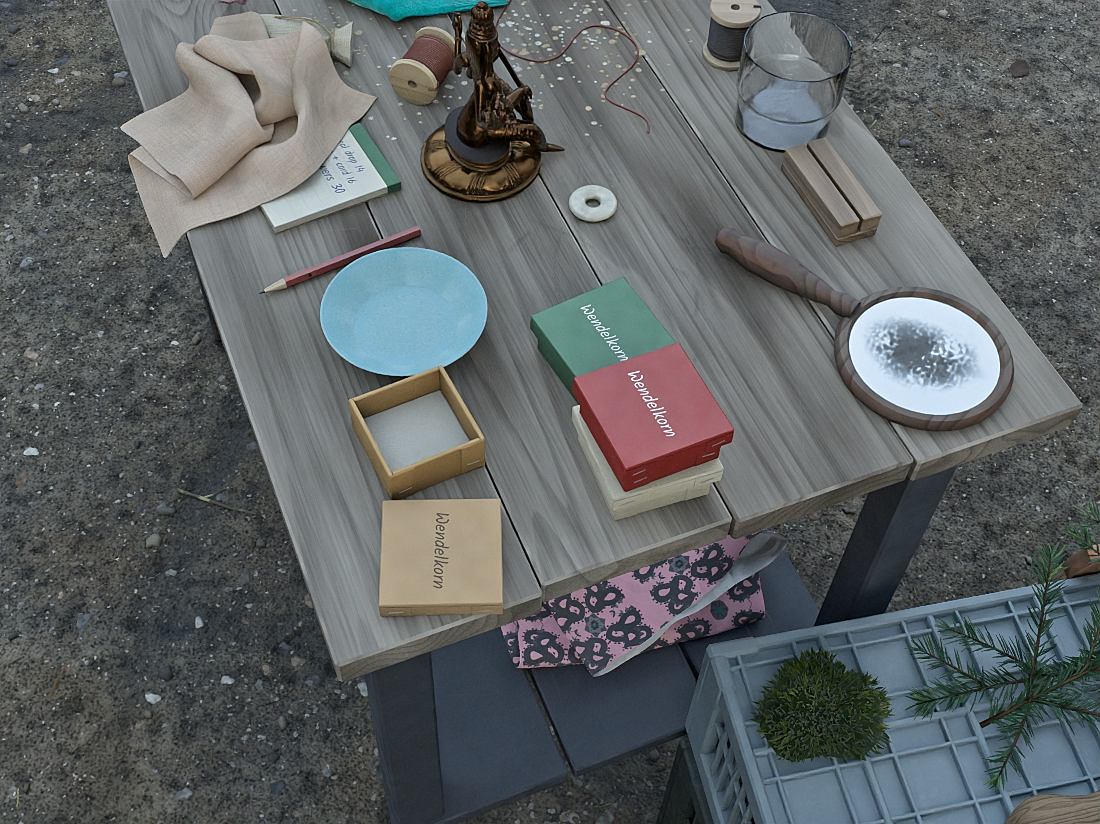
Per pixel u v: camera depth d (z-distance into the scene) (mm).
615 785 1571
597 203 1063
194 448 1826
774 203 1069
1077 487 1836
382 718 1035
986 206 2144
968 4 2443
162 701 1613
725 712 1141
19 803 1536
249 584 1709
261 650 1656
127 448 1823
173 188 1056
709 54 1164
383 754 1115
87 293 1979
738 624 1359
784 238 1048
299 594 1703
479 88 999
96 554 1727
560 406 946
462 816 1255
